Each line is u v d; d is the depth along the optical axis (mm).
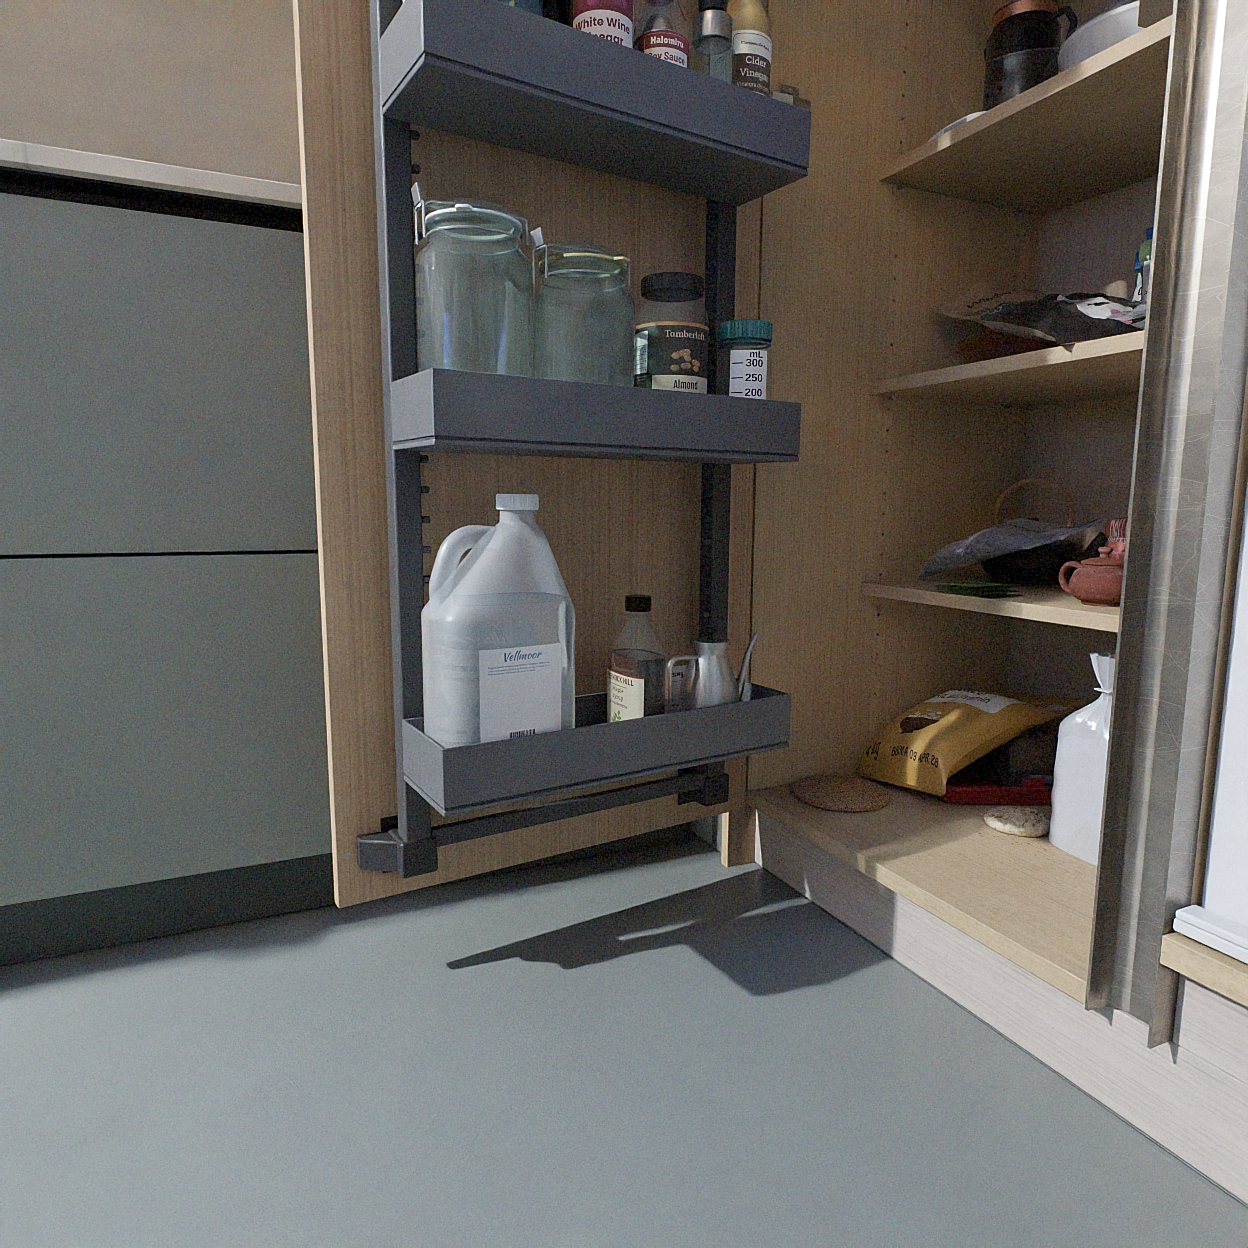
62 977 982
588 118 811
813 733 1303
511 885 1225
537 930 1097
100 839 974
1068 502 1265
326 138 838
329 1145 728
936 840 1078
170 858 1009
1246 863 668
